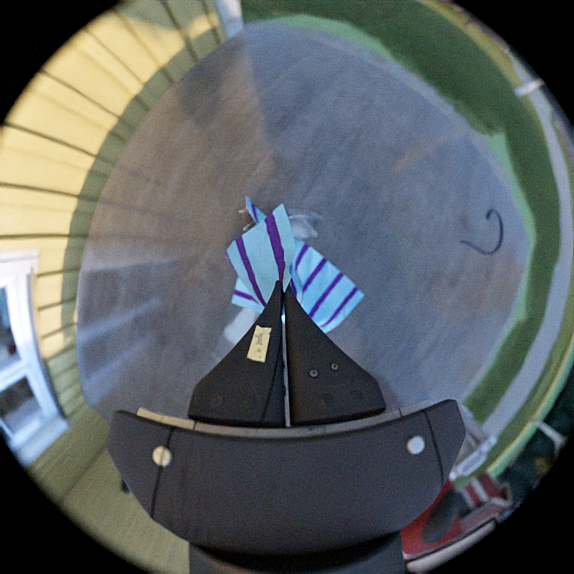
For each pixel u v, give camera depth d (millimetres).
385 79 244
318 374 61
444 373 352
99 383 392
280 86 262
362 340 337
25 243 176
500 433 1605
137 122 395
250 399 52
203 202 304
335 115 272
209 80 255
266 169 294
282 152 289
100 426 783
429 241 306
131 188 299
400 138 274
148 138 280
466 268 311
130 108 322
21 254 168
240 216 308
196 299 331
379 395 53
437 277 316
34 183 143
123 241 317
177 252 319
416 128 267
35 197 164
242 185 299
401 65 781
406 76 811
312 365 65
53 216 270
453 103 811
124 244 318
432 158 277
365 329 334
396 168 286
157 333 346
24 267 188
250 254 160
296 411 52
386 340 337
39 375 281
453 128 255
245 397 53
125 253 321
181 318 338
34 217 191
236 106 272
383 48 740
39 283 271
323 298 324
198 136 283
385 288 321
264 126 280
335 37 748
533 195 844
